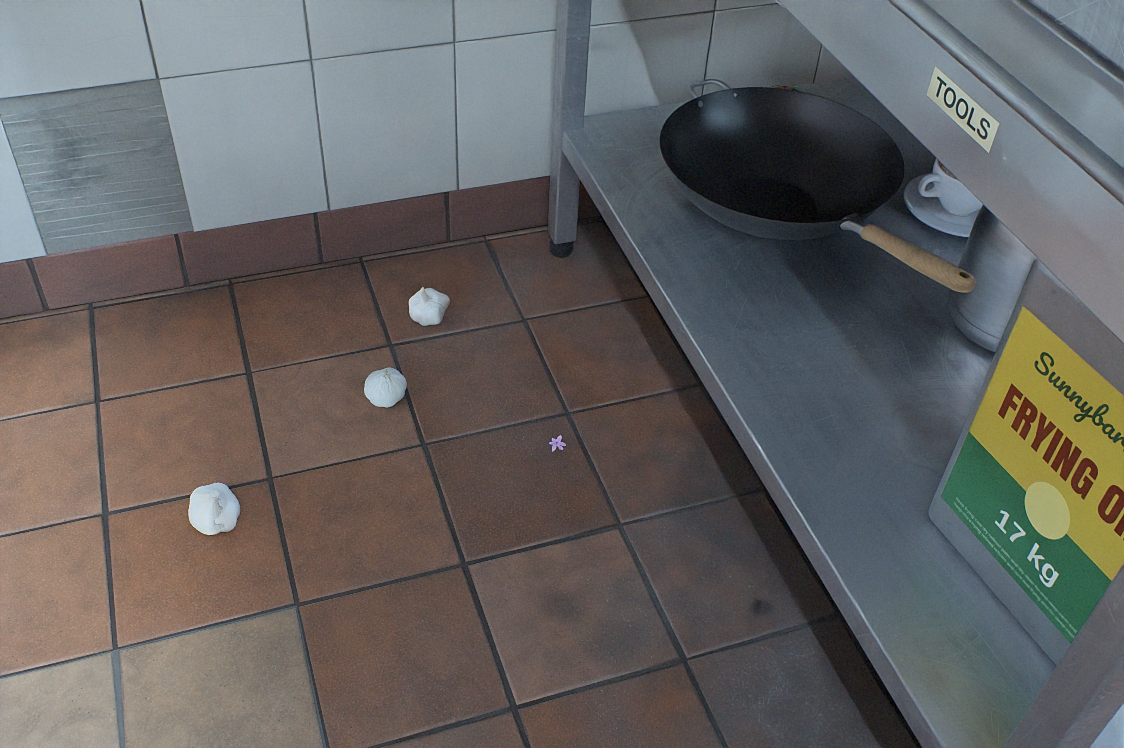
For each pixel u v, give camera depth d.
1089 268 0.663
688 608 1.350
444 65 1.613
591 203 1.878
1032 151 0.690
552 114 1.731
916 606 1.076
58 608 1.310
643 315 1.731
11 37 1.389
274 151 1.618
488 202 1.807
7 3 1.360
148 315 1.680
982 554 1.082
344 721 1.225
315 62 1.545
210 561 1.369
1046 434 0.959
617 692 1.265
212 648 1.283
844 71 1.862
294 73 1.546
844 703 1.268
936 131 0.777
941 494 1.115
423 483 1.471
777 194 1.554
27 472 1.454
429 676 1.269
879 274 1.441
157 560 1.366
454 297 1.742
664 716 1.247
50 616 1.302
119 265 1.662
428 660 1.284
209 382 1.586
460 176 1.754
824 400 1.272
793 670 1.295
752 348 1.329
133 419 1.529
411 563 1.380
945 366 1.322
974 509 1.074
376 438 1.525
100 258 1.643
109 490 1.440
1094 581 0.952
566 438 1.541
